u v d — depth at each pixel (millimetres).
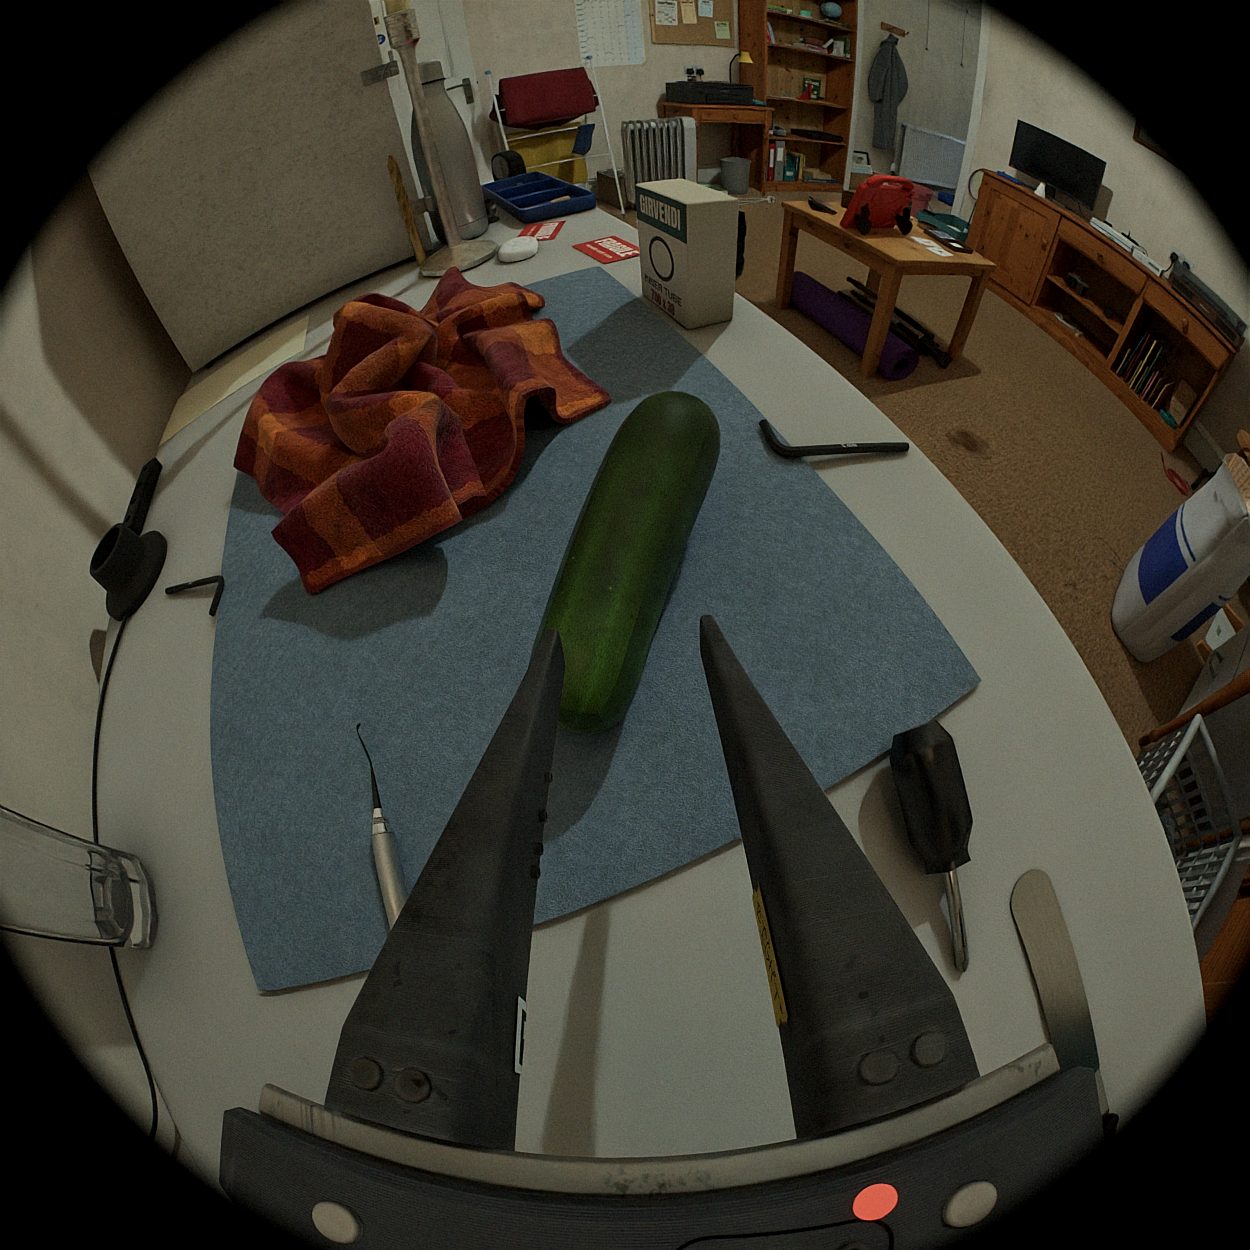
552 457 264
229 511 280
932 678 191
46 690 178
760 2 1234
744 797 81
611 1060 133
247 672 213
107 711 209
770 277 1791
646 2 1310
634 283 372
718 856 169
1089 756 166
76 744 196
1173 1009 82
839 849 61
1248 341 648
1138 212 870
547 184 574
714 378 290
